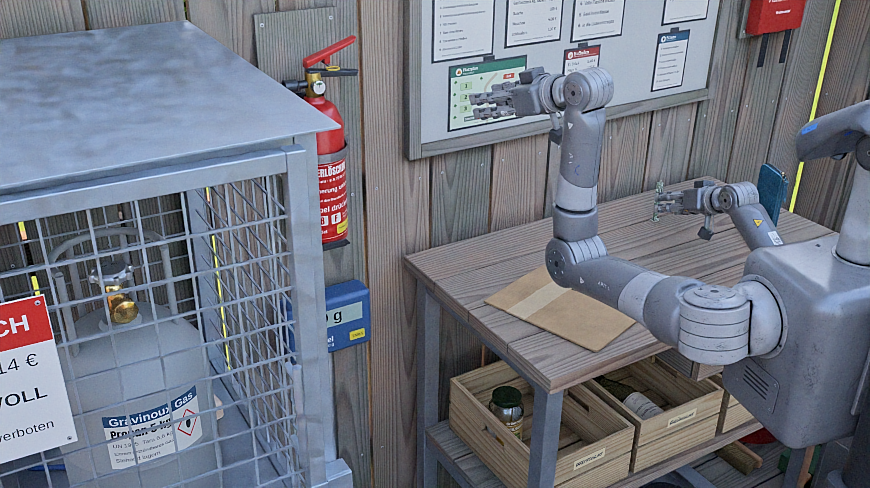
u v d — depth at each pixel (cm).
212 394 129.3
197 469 126.6
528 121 201.6
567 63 200.3
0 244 151.6
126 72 121.0
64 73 120.2
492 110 152.2
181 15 151.8
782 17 227.8
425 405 210.1
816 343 116.5
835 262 122.9
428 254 196.7
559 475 183.0
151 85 115.4
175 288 173.0
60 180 90.4
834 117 115.2
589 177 143.0
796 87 252.3
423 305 197.6
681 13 212.9
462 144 192.7
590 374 159.0
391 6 172.6
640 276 134.2
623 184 230.2
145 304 126.4
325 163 163.5
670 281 128.1
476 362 228.6
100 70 121.7
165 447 120.2
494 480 196.5
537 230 208.6
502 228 213.6
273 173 97.5
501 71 191.2
